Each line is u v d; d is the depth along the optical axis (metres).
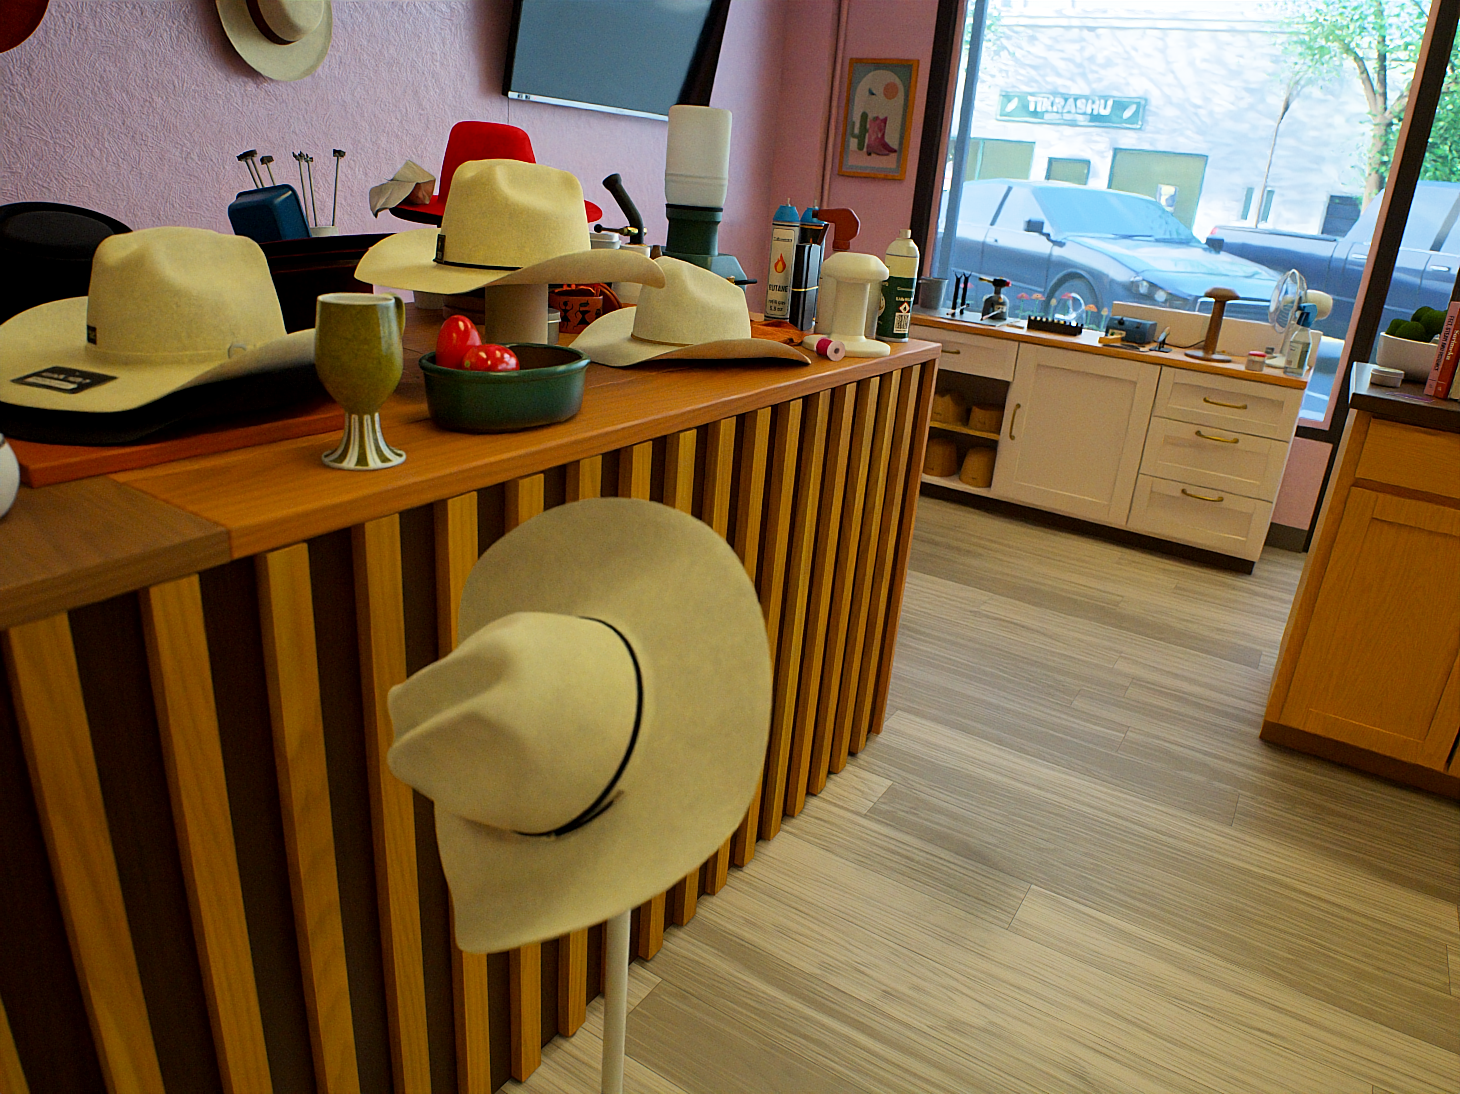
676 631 0.740
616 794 0.718
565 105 3.341
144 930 0.801
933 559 3.455
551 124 3.310
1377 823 2.112
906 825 1.991
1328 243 8.532
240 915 0.859
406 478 0.905
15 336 0.985
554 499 1.121
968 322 3.882
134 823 0.771
